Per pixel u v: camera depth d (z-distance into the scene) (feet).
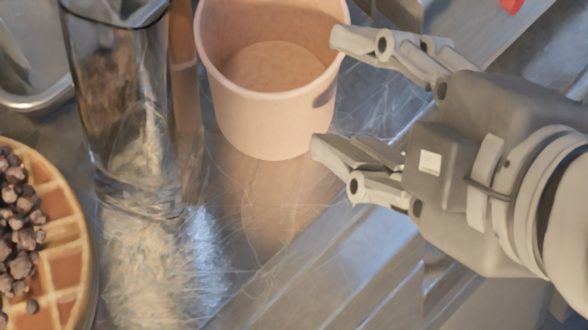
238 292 2.557
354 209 2.763
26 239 2.419
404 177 2.135
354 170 2.400
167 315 2.529
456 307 4.024
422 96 2.788
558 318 5.010
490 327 4.414
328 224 2.701
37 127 2.751
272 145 2.659
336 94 2.791
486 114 2.080
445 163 2.054
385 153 2.474
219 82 2.560
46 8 2.907
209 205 2.654
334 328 2.735
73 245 2.464
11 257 2.465
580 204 1.937
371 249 2.775
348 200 2.711
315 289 2.727
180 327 2.516
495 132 2.061
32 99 2.615
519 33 3.776
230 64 2.798
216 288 2.559
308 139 2.686
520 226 1.997
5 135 2.741
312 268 2.752
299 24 2.782
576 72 3.852
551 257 1.966
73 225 2.492
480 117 2.091
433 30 2.921
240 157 2.712
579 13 3.963
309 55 2.810
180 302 2.543
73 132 2.744
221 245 2.607
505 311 4.445
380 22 3.049
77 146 2.726
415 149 2.115
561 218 1.951
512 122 2.034
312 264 2.758
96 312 2.533
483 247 2.076
